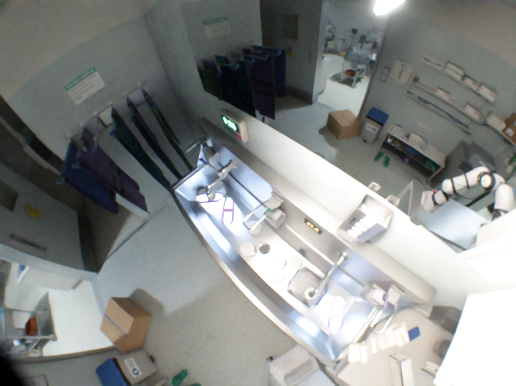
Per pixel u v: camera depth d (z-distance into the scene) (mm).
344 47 234
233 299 1402
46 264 633
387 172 337
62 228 1093
